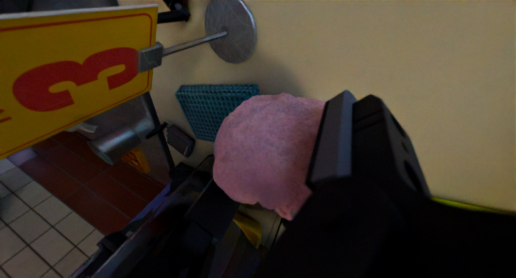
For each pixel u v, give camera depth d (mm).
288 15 132
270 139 61
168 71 231
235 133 69
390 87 130
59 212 498
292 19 133
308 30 132
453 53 106
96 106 94
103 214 509
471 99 114
